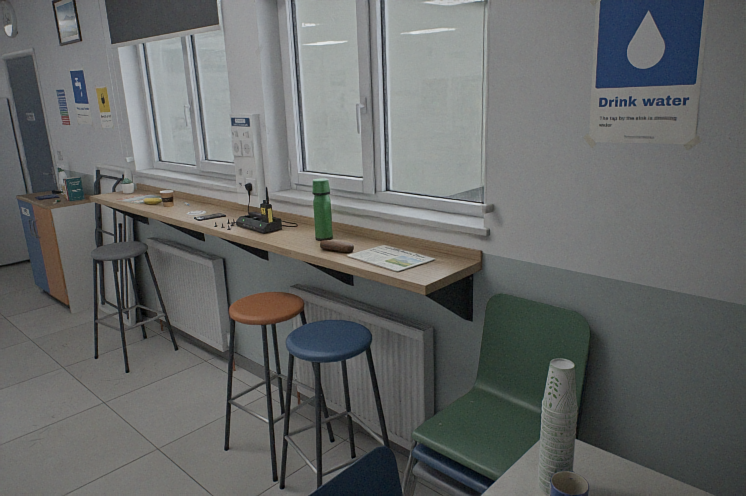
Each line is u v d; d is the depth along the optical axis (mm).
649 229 1688
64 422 3070
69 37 4310
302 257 2326
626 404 1863
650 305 1736
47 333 4240
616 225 1753
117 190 4243
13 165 5831
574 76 1740
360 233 2542
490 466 1695
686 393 1721
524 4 1798
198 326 3688
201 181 3422
